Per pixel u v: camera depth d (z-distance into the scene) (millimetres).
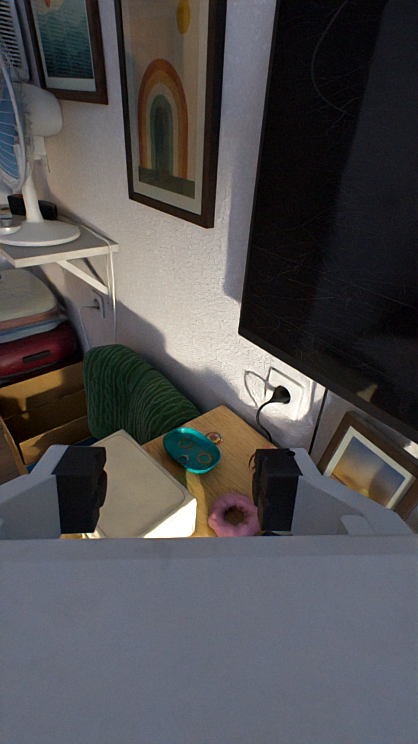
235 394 864
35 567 52
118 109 833
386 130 362
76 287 1426
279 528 100
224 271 748
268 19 507
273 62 426
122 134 854
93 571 52
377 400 473
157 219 863
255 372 782
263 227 518
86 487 91
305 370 551
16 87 833
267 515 99
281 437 789
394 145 361
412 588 53
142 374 1004
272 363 733
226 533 585
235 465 729
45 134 930
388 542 62
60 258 957
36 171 1333
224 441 779
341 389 512
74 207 1191
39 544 57
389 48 339
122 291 1132
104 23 770
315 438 712
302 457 104
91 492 92
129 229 976
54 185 1253
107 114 872
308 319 514
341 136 396
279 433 790
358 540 62
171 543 59
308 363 541
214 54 566
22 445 1129
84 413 1609
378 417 481
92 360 1079
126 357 1048
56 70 960
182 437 769
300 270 496
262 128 466
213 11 543
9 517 79
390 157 367
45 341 1429
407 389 436
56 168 1194
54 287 1637
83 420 1241
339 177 412
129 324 1174
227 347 826
